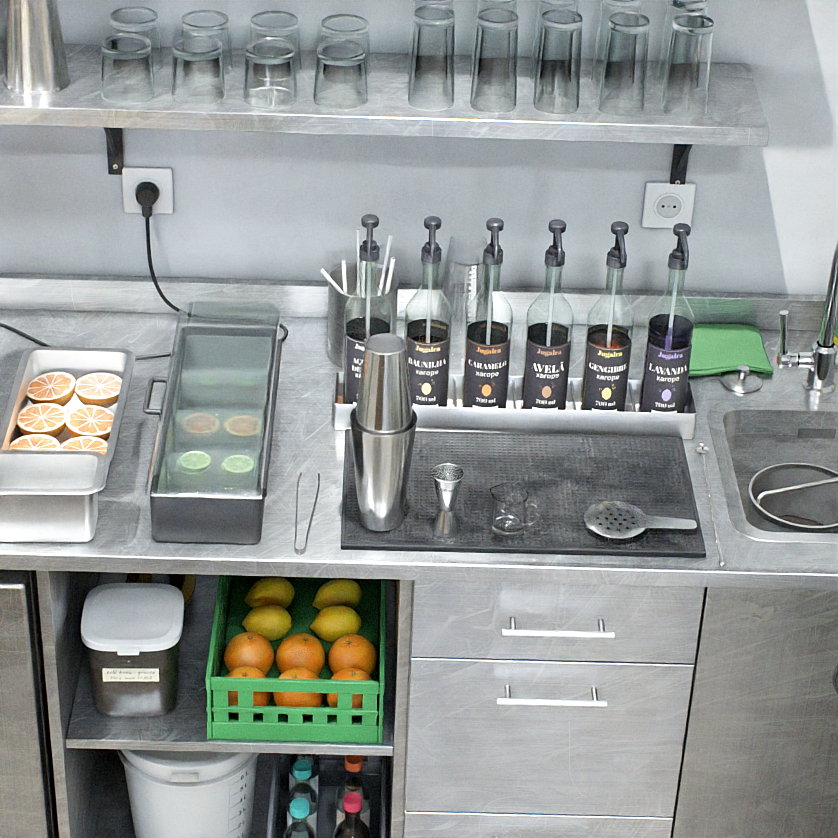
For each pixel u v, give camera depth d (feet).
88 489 9.299
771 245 11.133
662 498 9.905
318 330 11.189
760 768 10.228
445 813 10.400
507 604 9.663
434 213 11.029
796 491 10.343
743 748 10.156
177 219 11.051
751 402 10.701
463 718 10.051
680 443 10.310
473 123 9.875
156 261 11.191
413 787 10.301
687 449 10.320
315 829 11.354
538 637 9.605
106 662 10.316
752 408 10.654
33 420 10.118
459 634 9.762
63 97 9.934
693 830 10.461
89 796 11.258
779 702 9.992
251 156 10.845
